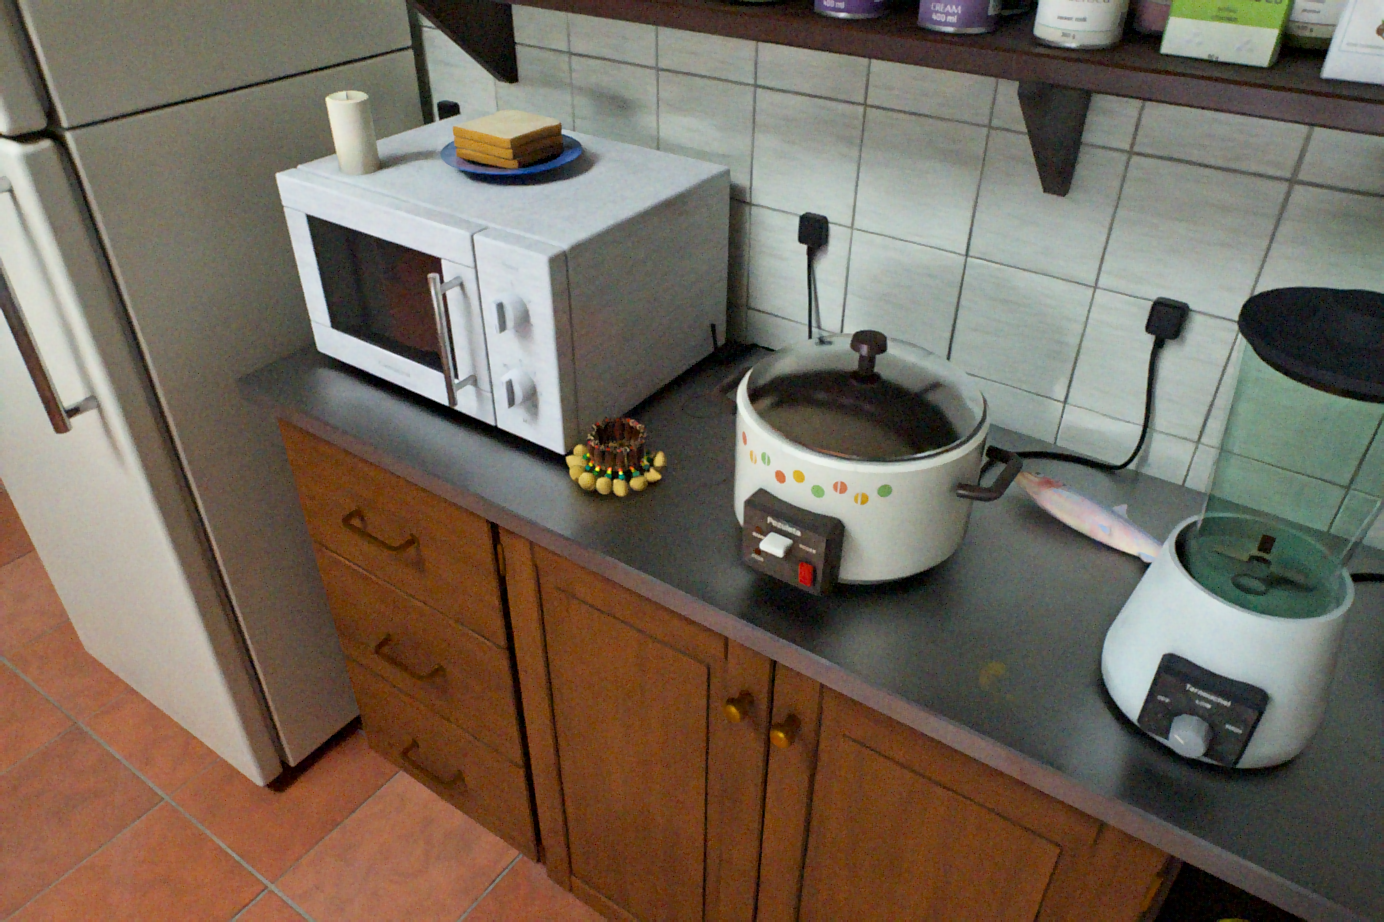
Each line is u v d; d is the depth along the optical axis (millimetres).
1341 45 739
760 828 1169
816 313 1348
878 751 984
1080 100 992
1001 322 1198
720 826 1226
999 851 946
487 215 1127
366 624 1536
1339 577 801
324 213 1227
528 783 1484
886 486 912
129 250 1259
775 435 945
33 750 1899
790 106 1223
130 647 1829
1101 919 906
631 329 1207
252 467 1526
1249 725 770
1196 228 1023
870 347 953
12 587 2276
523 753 1442
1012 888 960
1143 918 906
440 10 1301
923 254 1215
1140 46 844
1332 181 935
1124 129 1018
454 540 1257
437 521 1259
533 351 1121
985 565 1042
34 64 1114
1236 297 1032
